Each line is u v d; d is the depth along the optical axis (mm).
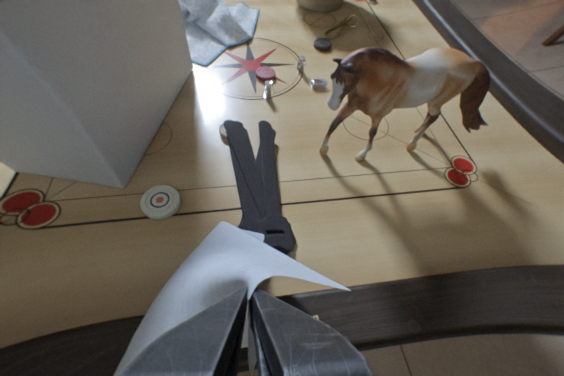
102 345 226
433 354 856
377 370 822
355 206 335
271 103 428
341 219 324
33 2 207
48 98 228
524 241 324
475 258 308
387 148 391
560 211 349
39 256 280
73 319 252
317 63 493
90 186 327
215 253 220
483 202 350
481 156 393
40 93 225
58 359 222
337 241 308
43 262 277
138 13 301
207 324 89
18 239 289
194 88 435
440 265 301
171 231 302
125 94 301
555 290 276
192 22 532
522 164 389
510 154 398
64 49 225
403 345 862
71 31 230
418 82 290
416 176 366
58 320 252
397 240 314
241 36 508
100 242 291
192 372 63
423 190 354
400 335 243
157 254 288
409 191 352
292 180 350
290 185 346
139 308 259
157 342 76
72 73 233
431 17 593
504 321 256
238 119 404
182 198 326
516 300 267
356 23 581
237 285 144
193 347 74
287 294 274
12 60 206
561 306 269
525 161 392
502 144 409
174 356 69
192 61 470
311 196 339
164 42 359
